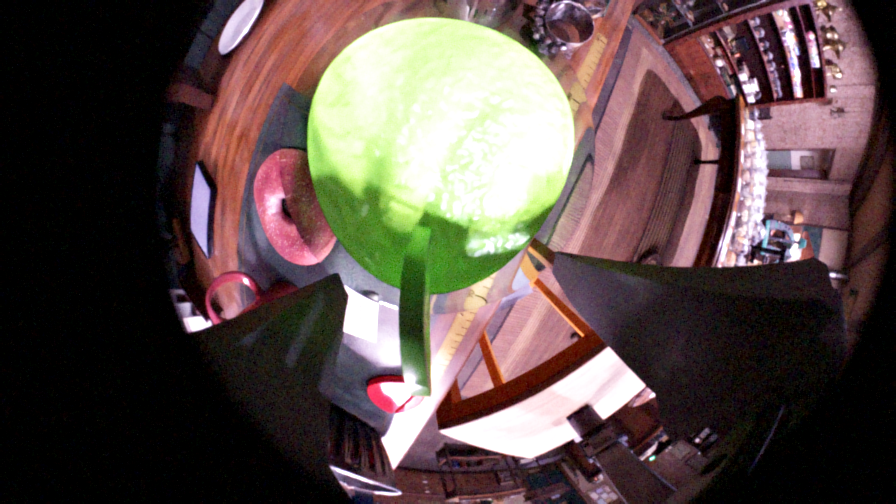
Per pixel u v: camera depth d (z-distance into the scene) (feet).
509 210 0.243
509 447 0.634
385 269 0.182
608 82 4.440
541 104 0.231
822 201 3.685
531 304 3.890
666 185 5.367
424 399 0.459
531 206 0.251
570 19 0.541
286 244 0.271
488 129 0.216
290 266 0.322
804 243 3.554
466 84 0.201
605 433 0.539
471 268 0.221
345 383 0.341
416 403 0.413
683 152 5.762
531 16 0.567
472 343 0.535
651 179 5.074
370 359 0.403
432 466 2.590
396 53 0.169
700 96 6.307
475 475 2.961
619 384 0.921
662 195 5.300
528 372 0.820
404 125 0.186
